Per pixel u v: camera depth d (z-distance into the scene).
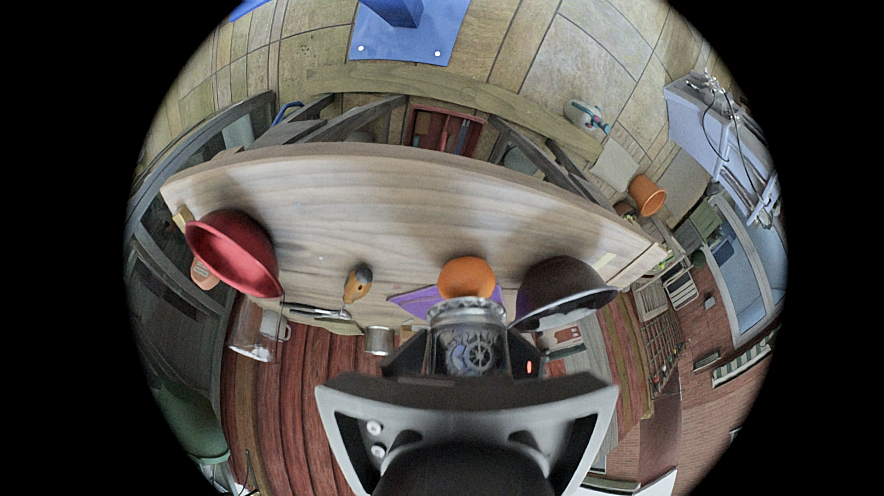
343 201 0.142
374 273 0.242
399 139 0.759
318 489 0.175
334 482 0.225
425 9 0.259
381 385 0.052
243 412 0.213
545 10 0.225
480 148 0.837
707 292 0.936
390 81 0.492
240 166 0.080
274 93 0.360
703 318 0.927
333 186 0.128
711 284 0.880
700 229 0.961
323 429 0.352
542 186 0.164
